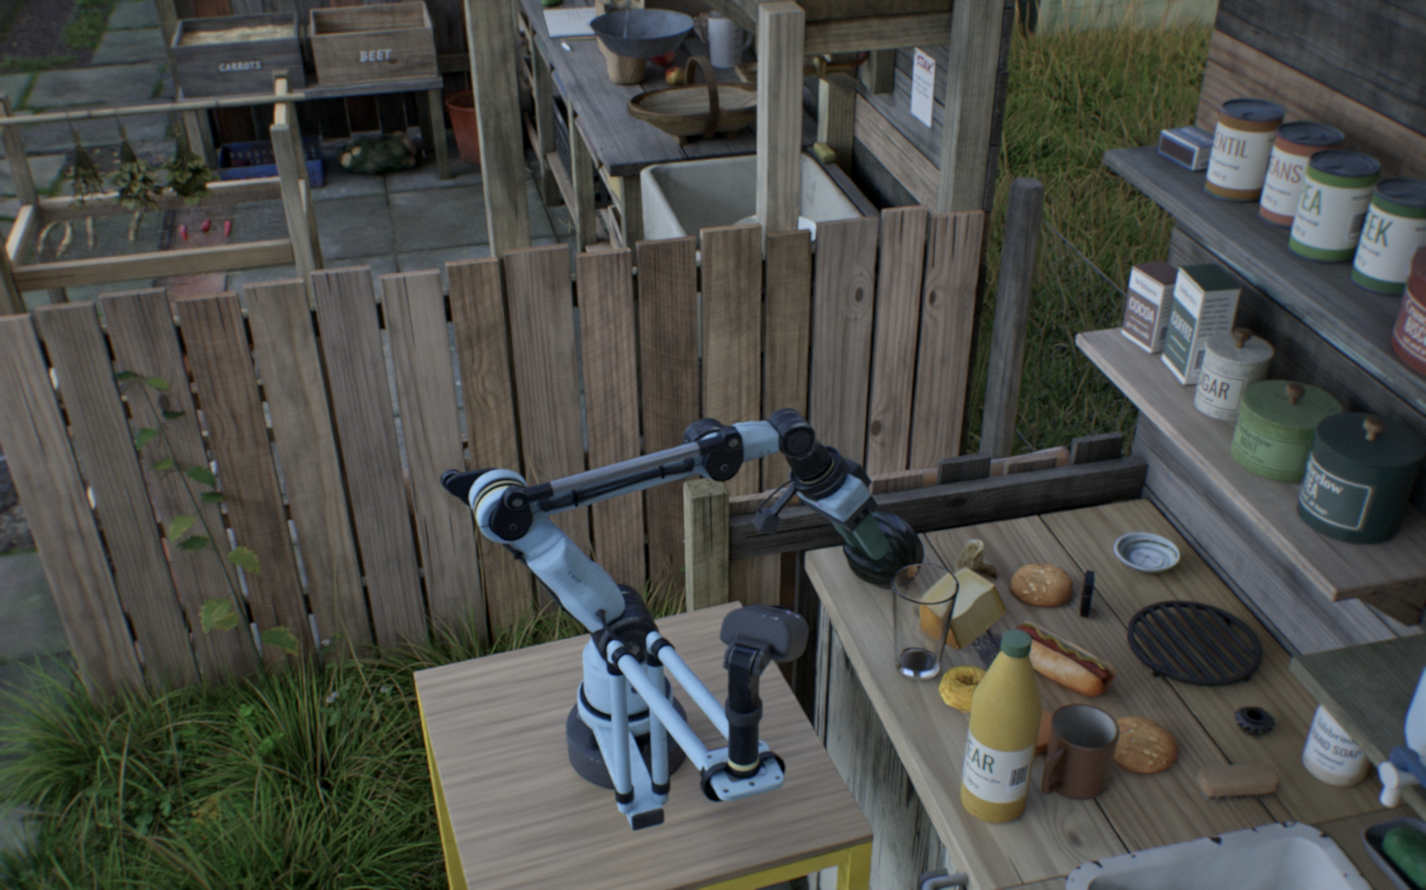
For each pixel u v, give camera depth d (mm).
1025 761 1653
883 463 3219
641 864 1693
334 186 5768
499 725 1896
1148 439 2271
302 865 2692
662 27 3910
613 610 1687
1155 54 6766
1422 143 1581
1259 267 1589
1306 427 1668
